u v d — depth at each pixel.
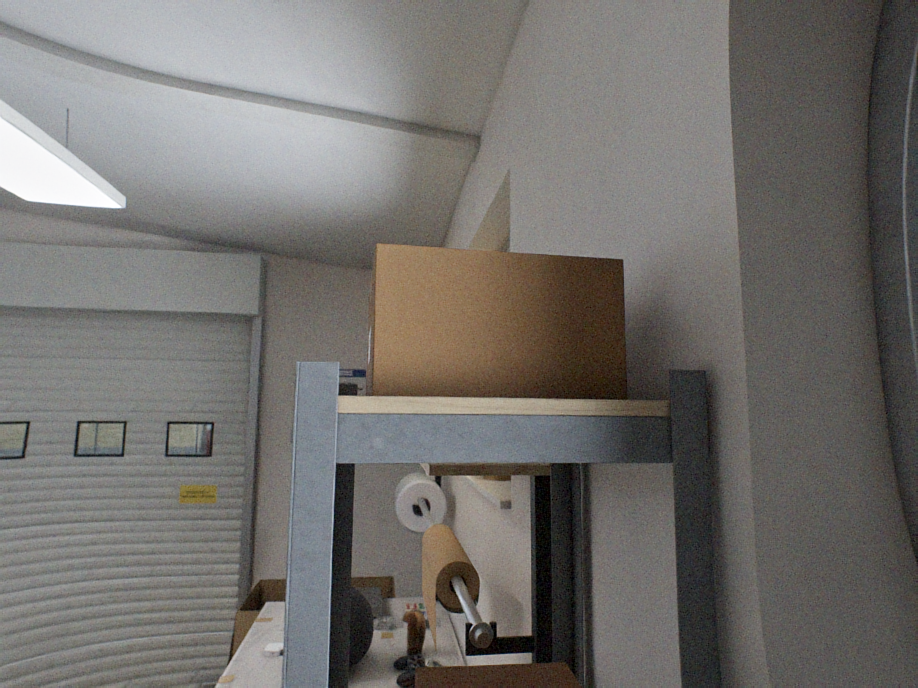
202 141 2.257
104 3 1.550
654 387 0.653
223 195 2.849
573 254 0.944
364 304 3.913
